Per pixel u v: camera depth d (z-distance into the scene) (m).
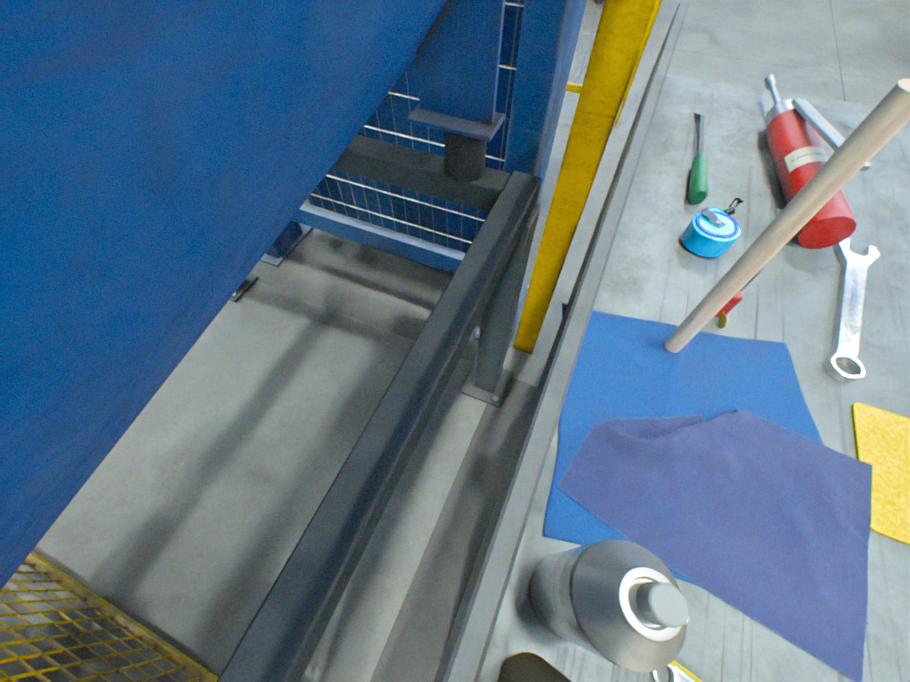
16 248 0.120
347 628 1.075
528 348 1.506
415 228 1.627
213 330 1.617
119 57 0.112
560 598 0.257
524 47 0.741
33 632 1.085
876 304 0.526
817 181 0.291
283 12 0.162
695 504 0.393
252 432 1.379
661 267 0.567
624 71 0.689
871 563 0.367
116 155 0.131
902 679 0.323
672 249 0.586
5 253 0.118
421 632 1.068
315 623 0.382
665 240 0.597
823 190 0.291
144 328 0.224
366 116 0.562
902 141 0.721
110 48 0.108
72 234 0.136
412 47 0.525
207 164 0.180
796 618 0.343
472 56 0.594
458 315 0.576
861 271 0.544
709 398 0.456
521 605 0.352
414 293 1.709
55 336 0.161
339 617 1.089
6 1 0.083
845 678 0.324
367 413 1.411
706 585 0.356
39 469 0.219
